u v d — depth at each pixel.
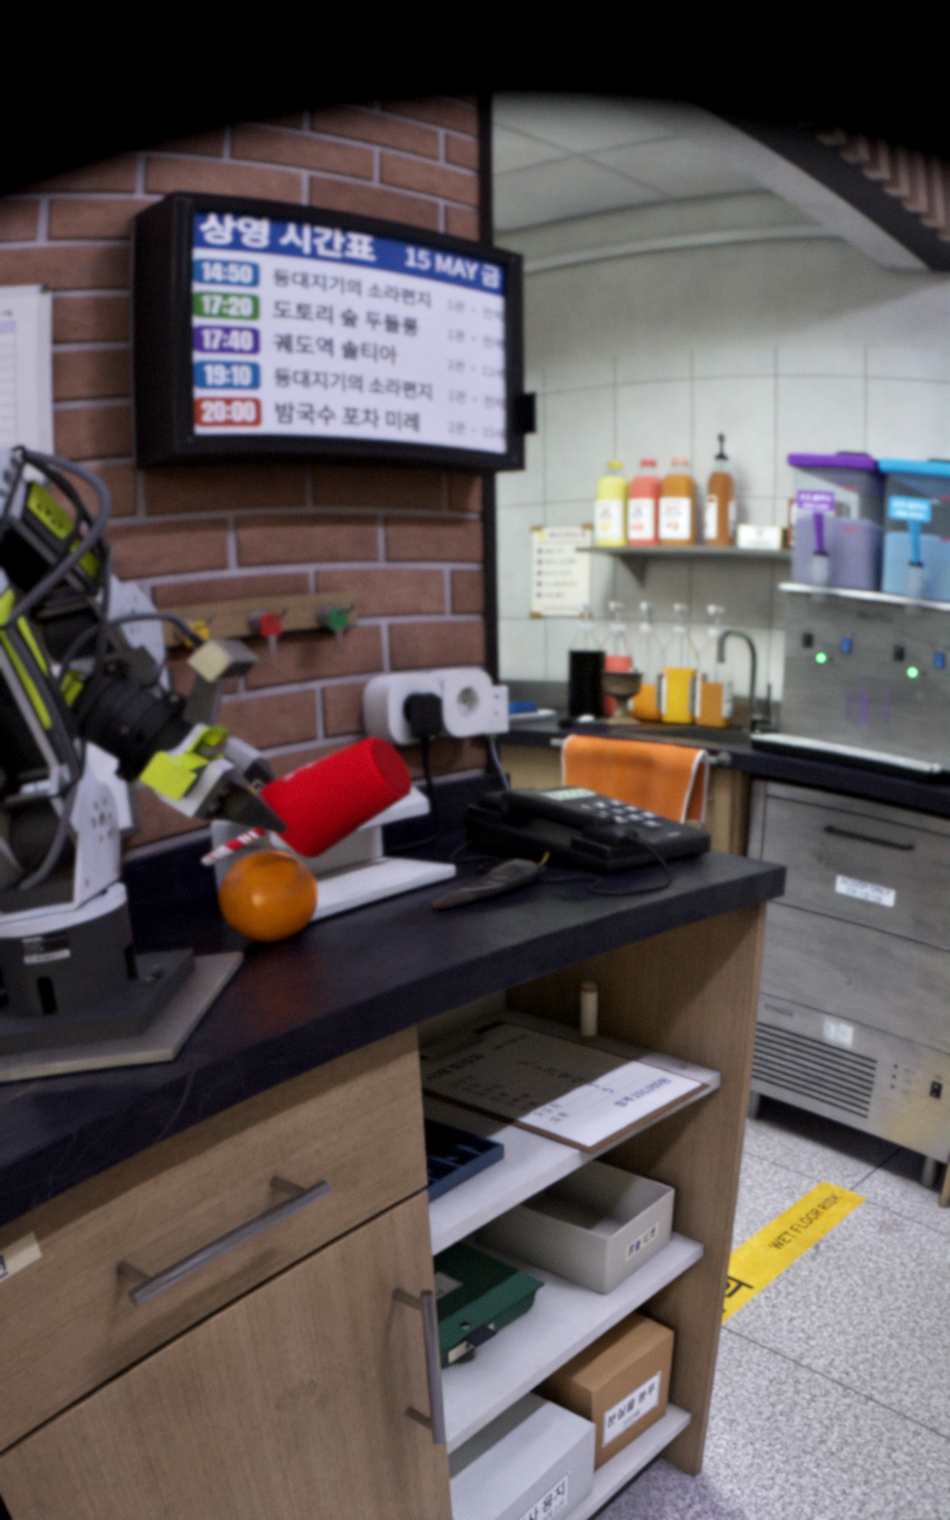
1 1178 0.519
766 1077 2.337
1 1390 0.606
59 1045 0.611
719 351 1.524
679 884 0.890
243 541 0.698
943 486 1.294
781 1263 2.025
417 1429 0.986
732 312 1.406
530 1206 1.404
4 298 0.346
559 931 0.771
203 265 0.400
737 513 1.890
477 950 0.732
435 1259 1.260
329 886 0.848
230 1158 0.667
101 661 0.526
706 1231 1.333
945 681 1.589
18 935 0.575
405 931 0.775
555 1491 1.340
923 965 1.915
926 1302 1.945
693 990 1.130
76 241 0.336
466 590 0.911
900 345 1.281
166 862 0.848
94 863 0.580
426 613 0.899
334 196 0.420
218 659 0.546
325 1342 0.830
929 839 1.730
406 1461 0.997
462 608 0.924
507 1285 1.221
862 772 1.694
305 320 0.505
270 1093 0.665
